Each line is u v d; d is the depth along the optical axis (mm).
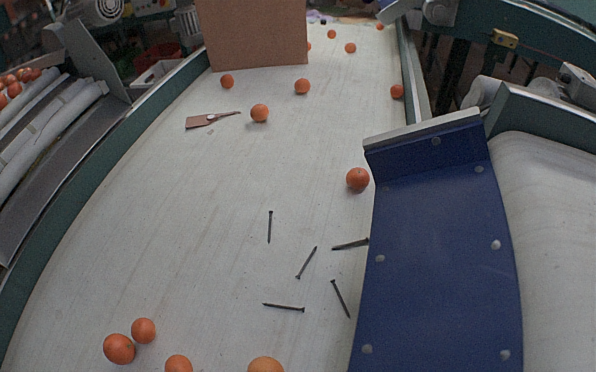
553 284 189
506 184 303
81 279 484
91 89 618
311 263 513
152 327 398
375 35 1340
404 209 390
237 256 528
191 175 684
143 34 1898
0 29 2814
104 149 682
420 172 420
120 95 697
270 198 622
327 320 438
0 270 1082
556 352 148
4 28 2909
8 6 2716
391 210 403
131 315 440
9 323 359
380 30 1395
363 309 324
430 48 2242
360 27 1442
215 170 691
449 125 369
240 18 913
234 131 796
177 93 975
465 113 354
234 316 447
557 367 138
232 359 396
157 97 869
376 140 440
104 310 442
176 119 867
